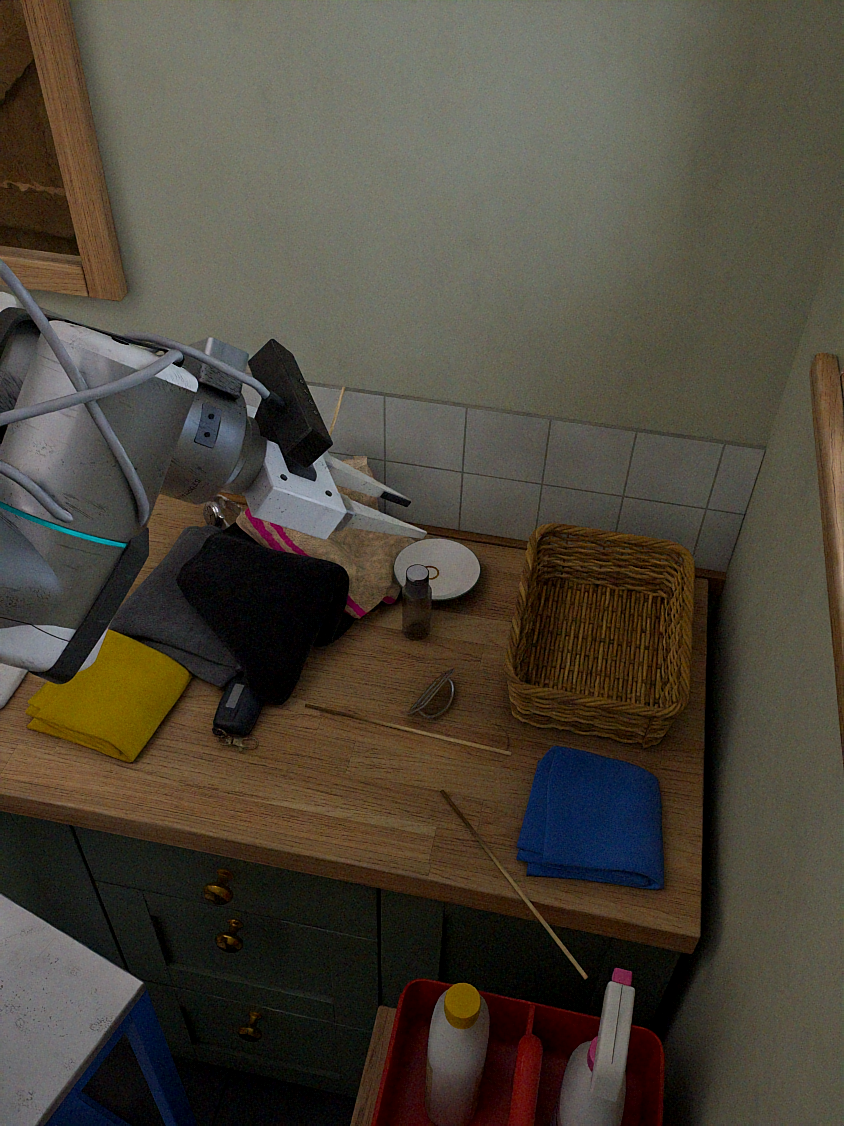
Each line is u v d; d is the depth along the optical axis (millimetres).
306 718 1170
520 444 1269
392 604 1294
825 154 977
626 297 1117
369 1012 1354
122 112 1094
